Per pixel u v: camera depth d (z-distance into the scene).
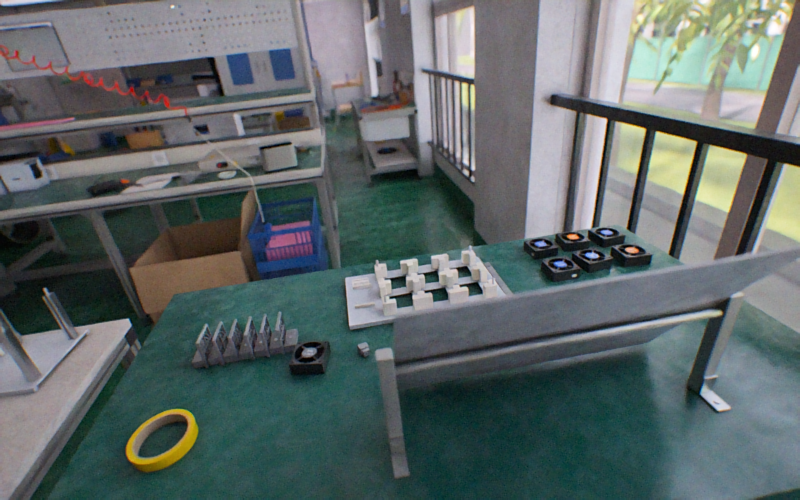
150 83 5.878
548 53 1.594
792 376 0.603
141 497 0.535
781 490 0.465
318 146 2.608
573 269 0.878
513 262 0.977
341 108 7.892
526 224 1.934
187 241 2.723
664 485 0.483
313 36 8.275
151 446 0.606
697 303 0.511
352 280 0.956
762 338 0.677
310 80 2.484
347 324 0.825
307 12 8.070
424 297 0.813
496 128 2.112
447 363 0.497
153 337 0.851
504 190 2.135
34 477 0.690
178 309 0.939
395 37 4.717
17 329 2.482
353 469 0.541
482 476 0.515
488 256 1.016
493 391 0.634
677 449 0.521
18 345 0.792
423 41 3.817
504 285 0.873
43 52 2.220
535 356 0.612
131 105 8.357
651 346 0.686
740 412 0.559
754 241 0.941
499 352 0.502
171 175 2.304
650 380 0.623
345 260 2.858
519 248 1.036
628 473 0.500
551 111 1.701
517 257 0.997
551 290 0.378
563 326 0.492
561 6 1.524
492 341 0.493
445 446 0.557
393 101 4.507
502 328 0.453
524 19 1.641
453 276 0.876
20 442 0.700
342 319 0.841
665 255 0.937
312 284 0.979
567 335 0.513
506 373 0.665
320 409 0.637
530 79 1.669
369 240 3.111
